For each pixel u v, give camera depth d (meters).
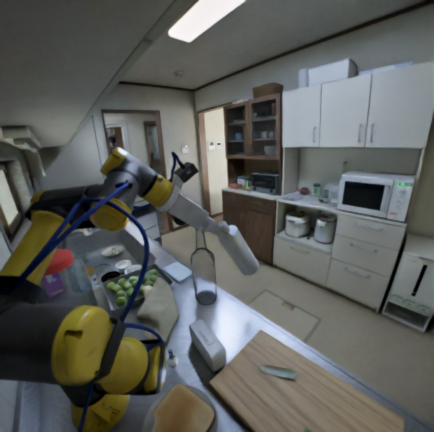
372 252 1.382
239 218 2.483
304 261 1.917
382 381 1.020
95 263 1.348
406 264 1.268
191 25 1.258
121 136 4.309
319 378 0.415
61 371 0.146
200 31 1.340
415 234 1.484
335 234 1.631
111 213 0.279
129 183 0.309
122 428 0.356
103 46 0.223
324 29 1.452
